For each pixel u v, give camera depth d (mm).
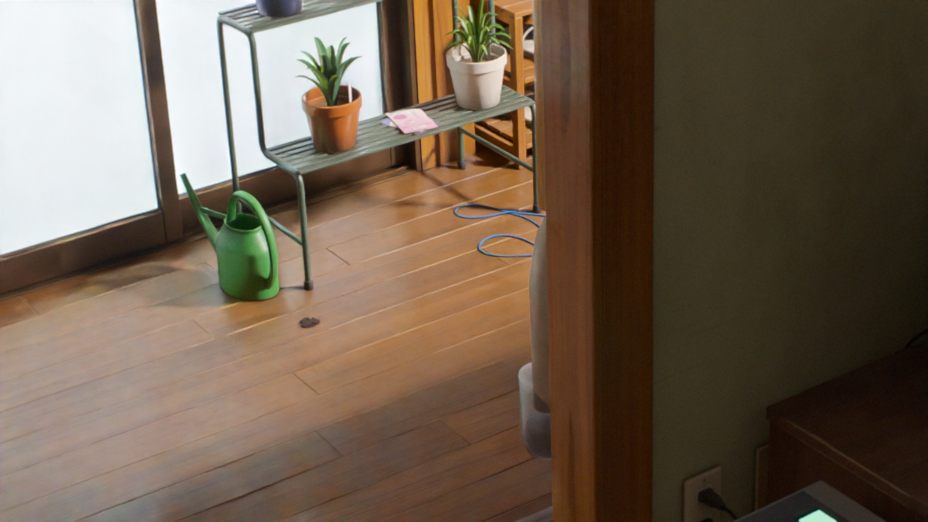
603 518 2961
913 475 2829
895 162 3079
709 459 3078
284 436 3923
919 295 3233
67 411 4044
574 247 2787
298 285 4508
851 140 3002
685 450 3038
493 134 5117
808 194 2990
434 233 4723
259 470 3814
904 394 3030
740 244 2943
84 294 4512
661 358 2933
